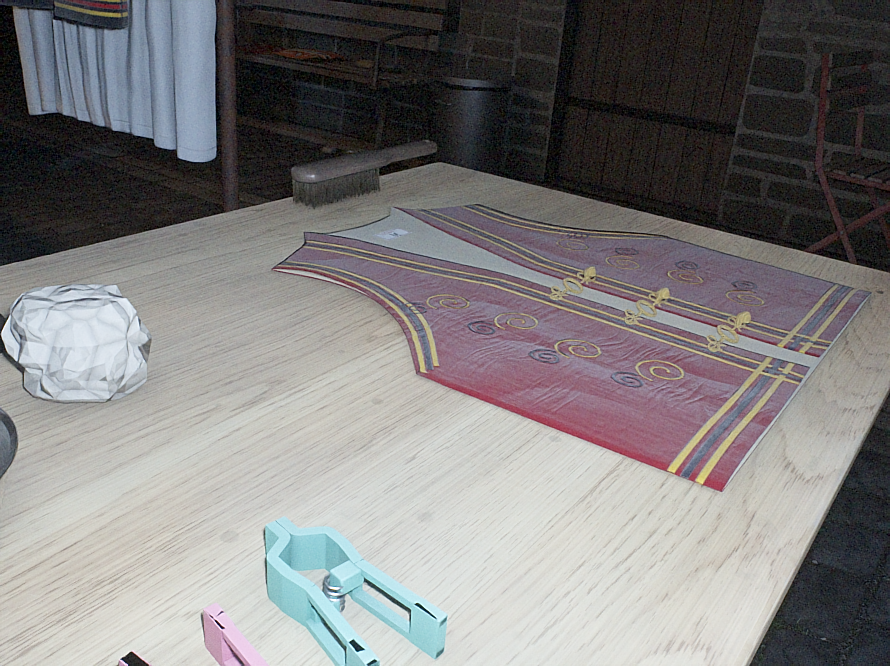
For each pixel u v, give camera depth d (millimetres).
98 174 3685
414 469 470
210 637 334
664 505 457
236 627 325
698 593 394
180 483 442
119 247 762
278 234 830
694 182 3840
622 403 549
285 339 612
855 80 2804
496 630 362
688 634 369
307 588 348
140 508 420
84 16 958
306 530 382
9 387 519
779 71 3357
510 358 598
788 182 3466
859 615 1462
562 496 457
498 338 630
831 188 3372
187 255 756
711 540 432
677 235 932
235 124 1368
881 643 1398
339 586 356
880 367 647
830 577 1545
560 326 662
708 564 414
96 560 383
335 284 719
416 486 456
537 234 879
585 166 4149
